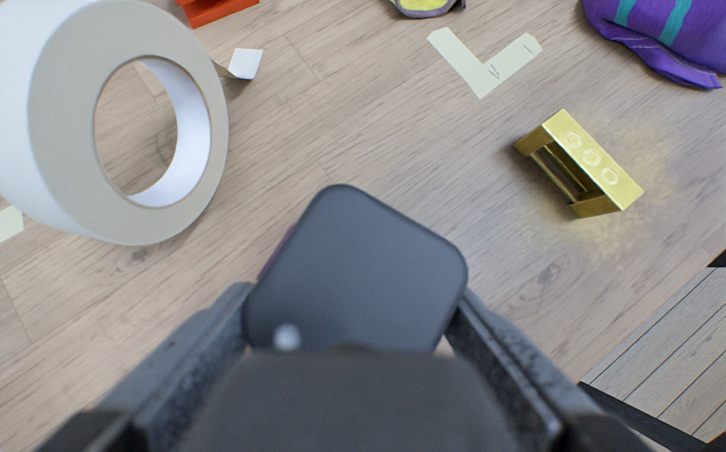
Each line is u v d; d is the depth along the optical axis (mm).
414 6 182
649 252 156
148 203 117
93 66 78
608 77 178
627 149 168
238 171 160
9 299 144
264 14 182
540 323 147
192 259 150
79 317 143
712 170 166
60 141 74
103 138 163
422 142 166
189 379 56
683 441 497
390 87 173
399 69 176
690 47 164
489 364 65
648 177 165
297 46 178
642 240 157
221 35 178
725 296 1040
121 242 101
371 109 170
